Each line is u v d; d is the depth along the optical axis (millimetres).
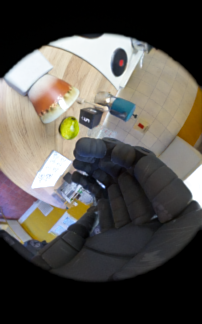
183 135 231
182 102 119
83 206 2103
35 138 137
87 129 368
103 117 437
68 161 357
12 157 87
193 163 104
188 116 139
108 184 55
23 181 145
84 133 368
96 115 220
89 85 157
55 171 298
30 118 93
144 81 197
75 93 79
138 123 378
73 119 168
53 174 308
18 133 82
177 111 185
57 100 68
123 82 246
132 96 305
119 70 150
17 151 97
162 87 156
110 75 164
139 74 176
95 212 53
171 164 255
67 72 72
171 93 141
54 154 228
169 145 331
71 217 1776
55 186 410
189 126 166
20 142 97
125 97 330
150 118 327
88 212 53
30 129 109
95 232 205
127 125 433
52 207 1589
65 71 66
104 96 212
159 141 365
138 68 143
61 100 71
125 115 202
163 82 125
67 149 318
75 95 81
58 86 55
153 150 419
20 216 756
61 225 1443
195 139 158
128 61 104
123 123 439
